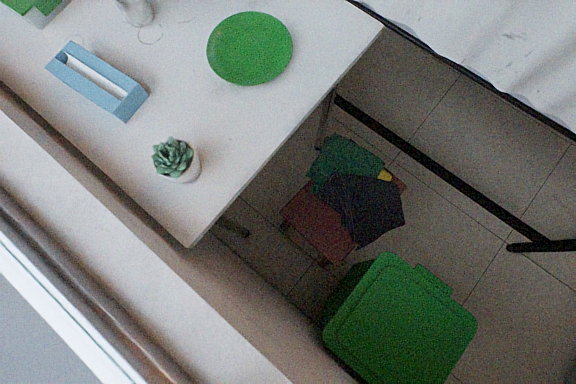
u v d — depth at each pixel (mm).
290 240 1305
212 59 655
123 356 381
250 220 1330
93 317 404
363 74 1489
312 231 873
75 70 640
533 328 1197
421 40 715
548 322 1201
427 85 1465
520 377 1158
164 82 662
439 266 1262
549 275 1243
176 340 441
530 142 1382
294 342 652
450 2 584
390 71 1489
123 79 609
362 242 855
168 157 532
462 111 1428
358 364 766
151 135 633
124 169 616
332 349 776
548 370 1162
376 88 1469
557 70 566
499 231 1290
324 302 1241
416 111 1434
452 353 767
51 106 655
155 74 668
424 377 749
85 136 636
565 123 646
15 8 655
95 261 471
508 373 1162
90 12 712
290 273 1272
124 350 392
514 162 1361
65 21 708
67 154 617
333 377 636
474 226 1298
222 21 673
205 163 615
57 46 692
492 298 1227
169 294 457
